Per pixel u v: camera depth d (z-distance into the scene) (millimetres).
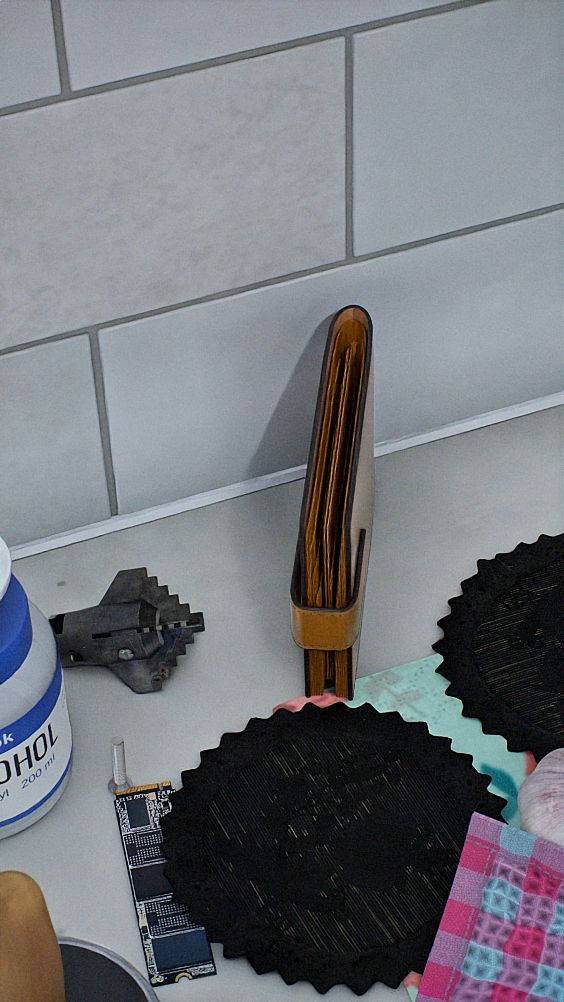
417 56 738
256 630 801
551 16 747
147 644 770
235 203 753
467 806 737
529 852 694
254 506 846
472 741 760
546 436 870
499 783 747
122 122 712
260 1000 690
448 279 816
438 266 809
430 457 863
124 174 727
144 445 817
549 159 793
